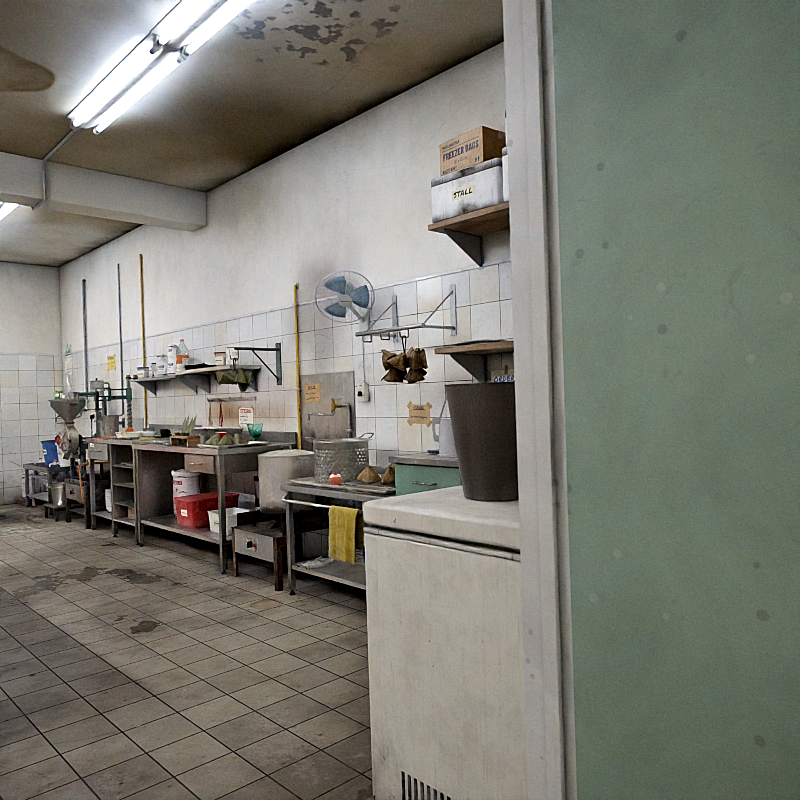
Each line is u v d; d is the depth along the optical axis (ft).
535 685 3.775
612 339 3.232
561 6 3.380
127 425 23.187
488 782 4.858
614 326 3.223
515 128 3.780
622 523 3.219
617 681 3.256
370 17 10.401
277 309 16.282
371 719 5.783
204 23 10.119
